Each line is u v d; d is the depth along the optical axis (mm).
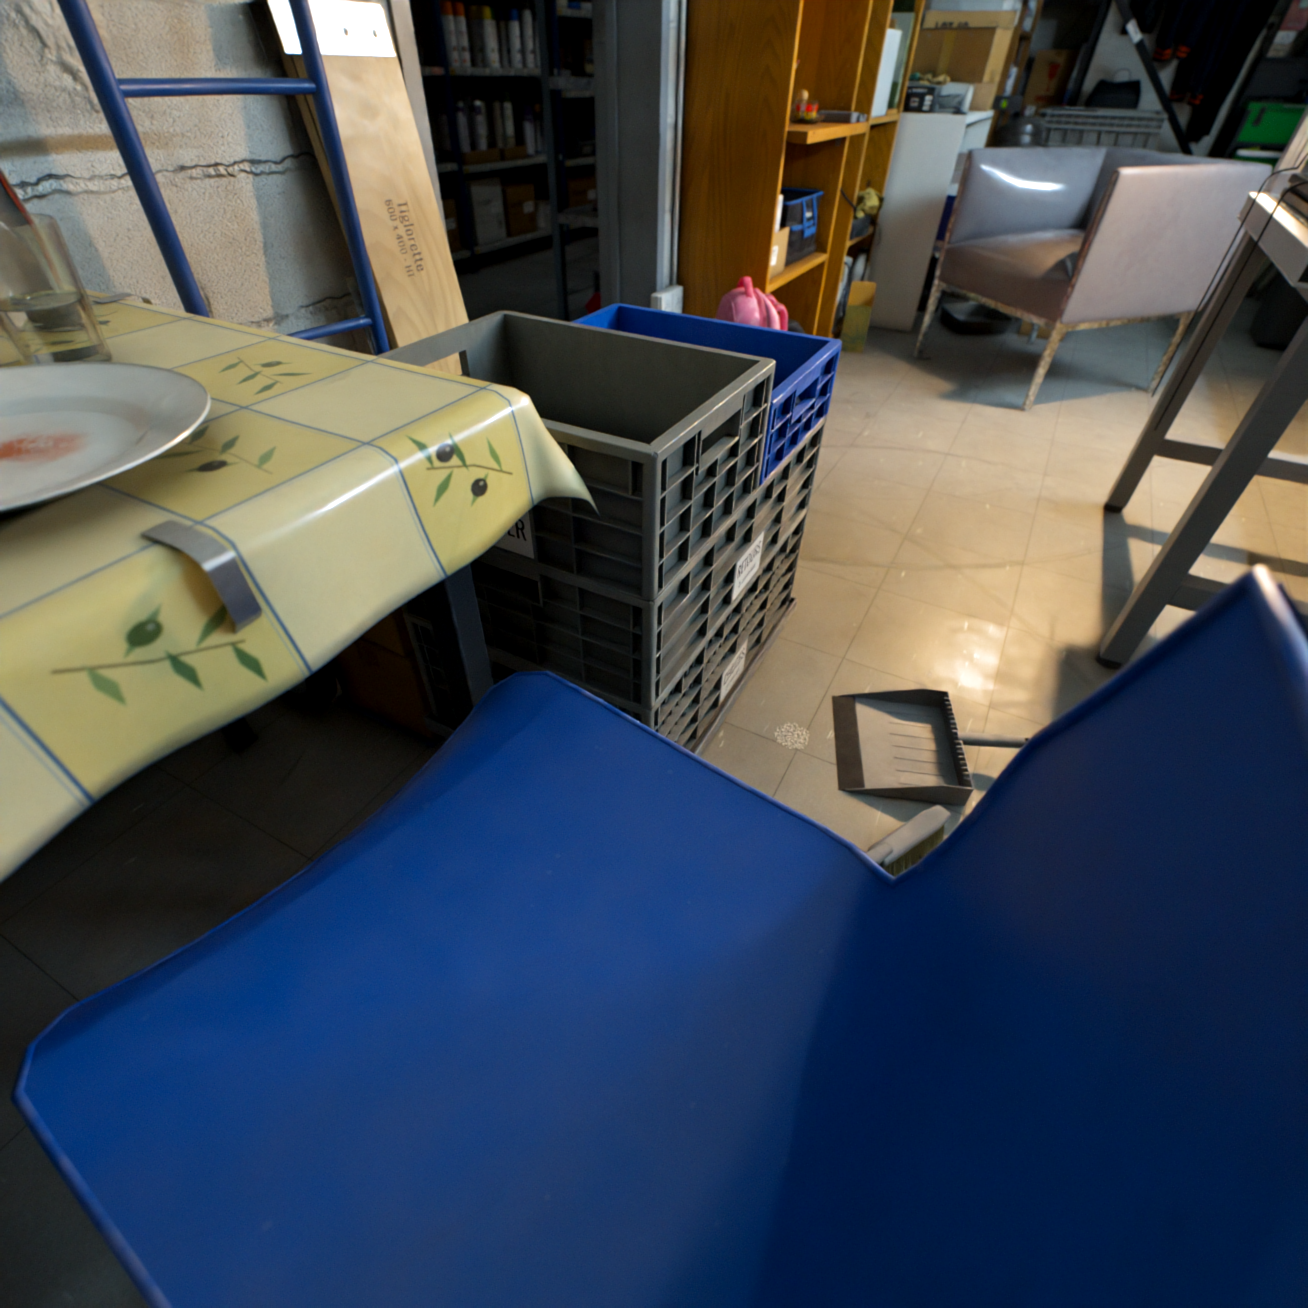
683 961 480
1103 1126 175
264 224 1046
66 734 311
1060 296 2250
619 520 654
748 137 1885
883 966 418
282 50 971
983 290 2524
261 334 600
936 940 381
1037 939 271
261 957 469
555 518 694
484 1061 431
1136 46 3679
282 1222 358
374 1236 358
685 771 582
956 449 2225
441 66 3320
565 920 503
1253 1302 113
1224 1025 158
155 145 893
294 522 379
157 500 374
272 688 387
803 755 1220
